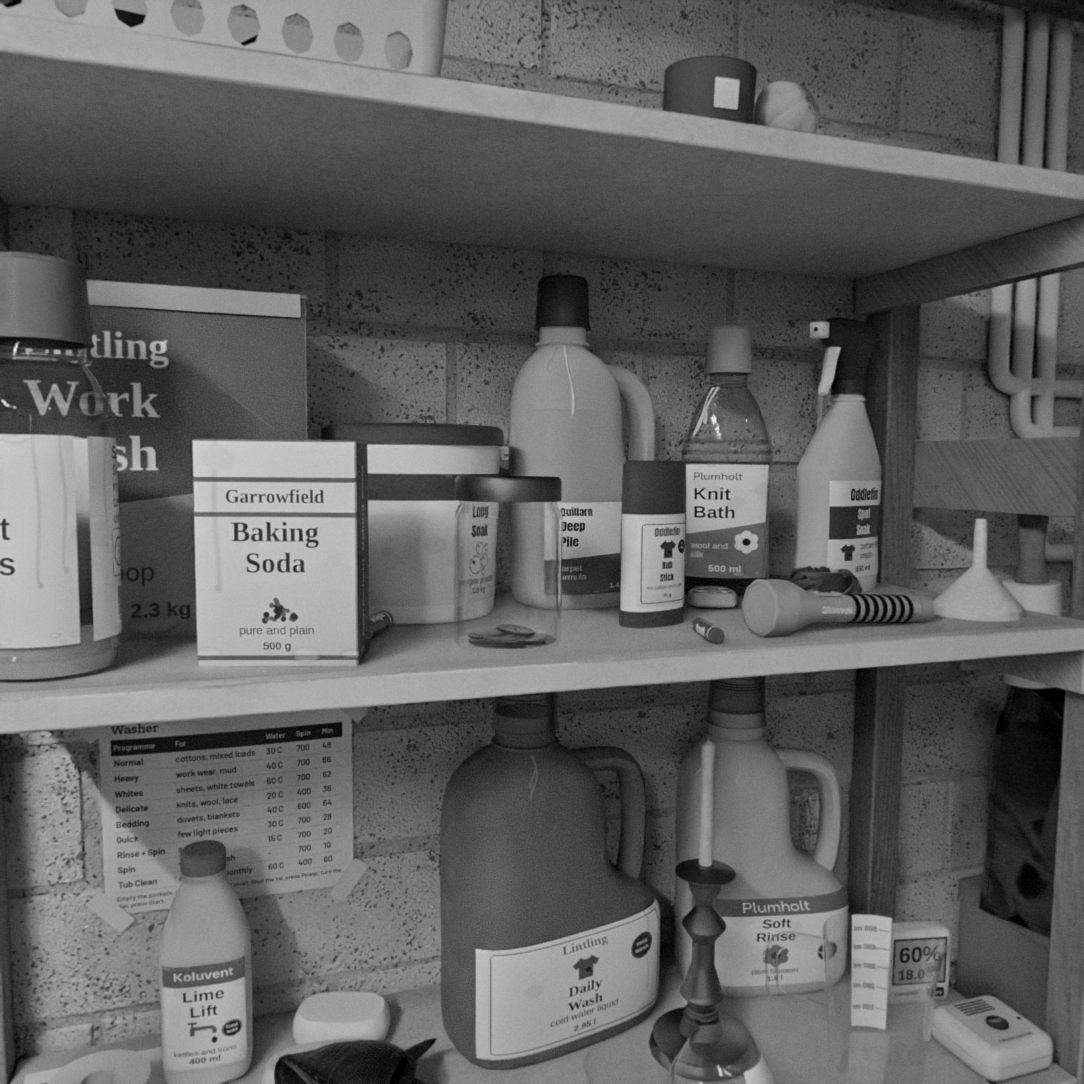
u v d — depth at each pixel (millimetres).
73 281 506
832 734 1018
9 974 749
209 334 629
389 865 864
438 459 678
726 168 613
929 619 714
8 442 480
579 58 860
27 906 763
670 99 610
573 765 776
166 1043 721
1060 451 803
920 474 967
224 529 537
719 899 851
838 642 636
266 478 536
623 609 690
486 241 820
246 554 539
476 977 743
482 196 682
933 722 1064
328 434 698
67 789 767
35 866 764
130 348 612
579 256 876
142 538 625
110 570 523
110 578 523
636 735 937
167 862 791
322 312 803
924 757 1064
